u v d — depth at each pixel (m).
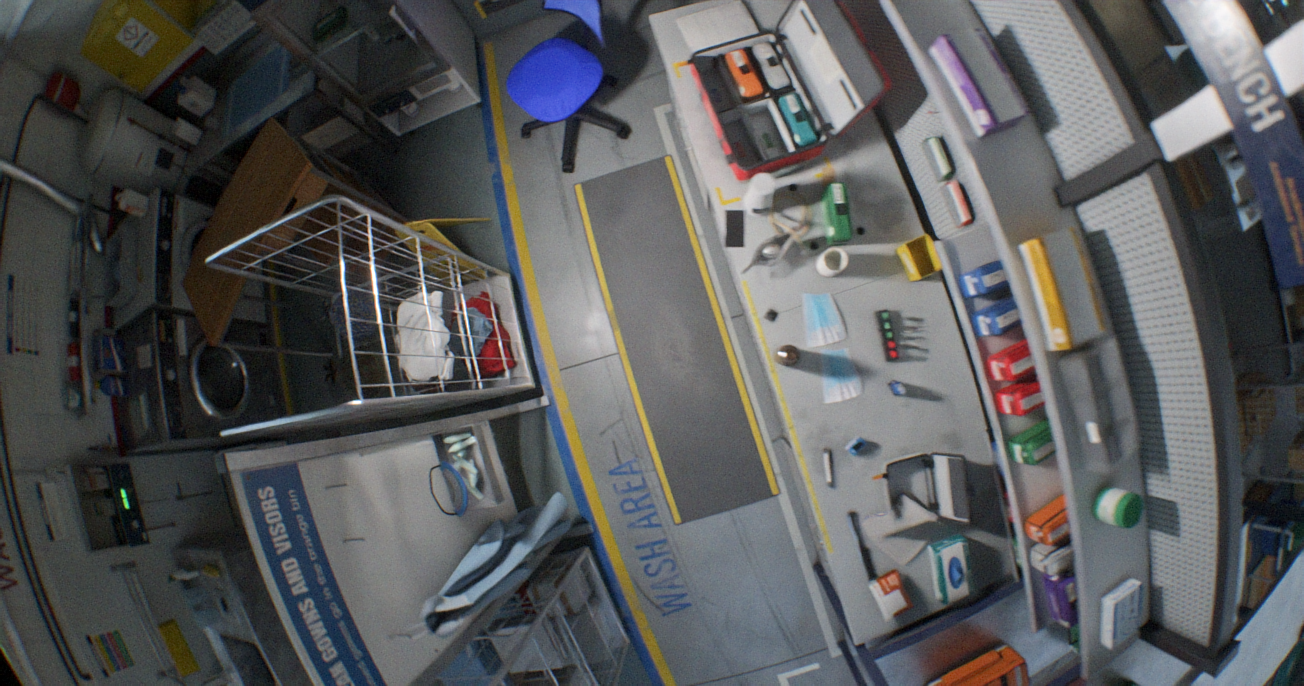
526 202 2.671
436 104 2.670
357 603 0.827
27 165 0.688
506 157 2.724
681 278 2.587
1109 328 0.923
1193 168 2.276
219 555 1.373
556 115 2.228
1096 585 0.796
